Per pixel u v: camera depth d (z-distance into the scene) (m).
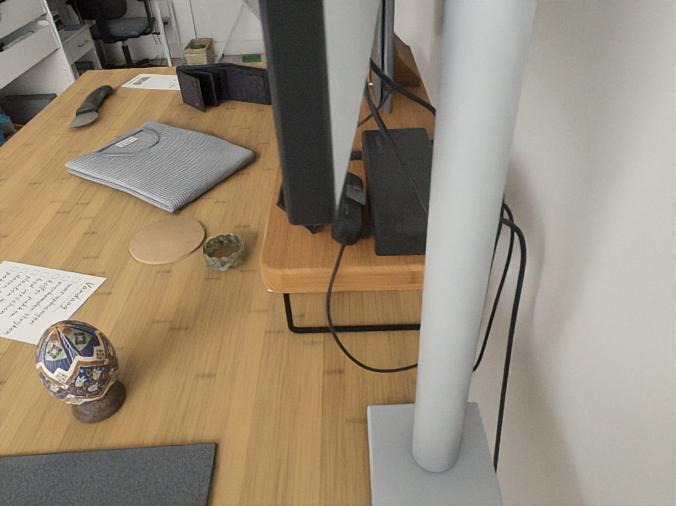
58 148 0.879
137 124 0.943
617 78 0.344
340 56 0.174
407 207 0.441
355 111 0.204
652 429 0.319
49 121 0.974
